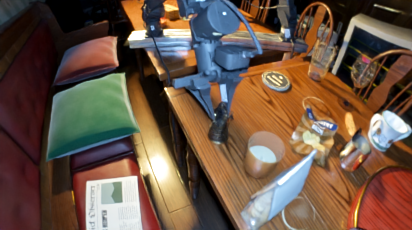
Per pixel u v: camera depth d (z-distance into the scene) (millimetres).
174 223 1023
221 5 301
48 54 983
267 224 352
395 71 714
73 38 1194
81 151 769
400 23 1657
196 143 478
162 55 734
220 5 301
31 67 711
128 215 607
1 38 538
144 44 765
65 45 1195
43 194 615
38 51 810
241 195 395
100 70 1049
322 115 551
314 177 418
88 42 1175
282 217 360
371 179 369
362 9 1935
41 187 620
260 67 699
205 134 496
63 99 799
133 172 727
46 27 955
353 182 400
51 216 603
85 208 611
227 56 309
